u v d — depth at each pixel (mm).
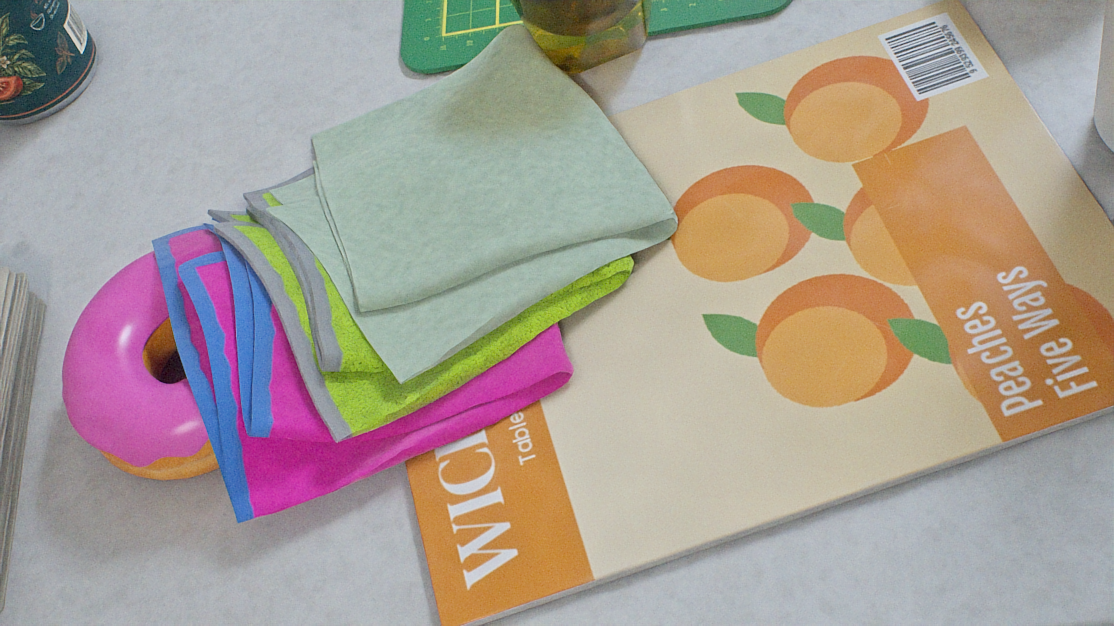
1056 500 469
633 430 515
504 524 504
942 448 484
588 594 487
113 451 531
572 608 485
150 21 725
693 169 580
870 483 482
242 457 523
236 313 532
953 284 521
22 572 544
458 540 504
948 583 461
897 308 520
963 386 496
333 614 504
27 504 562
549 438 521
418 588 502
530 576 490
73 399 543
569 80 615
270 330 533
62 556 544
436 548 504
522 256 550
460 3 675
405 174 591
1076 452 477
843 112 581
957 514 474
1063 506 467
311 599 509
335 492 534
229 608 515
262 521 533
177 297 552
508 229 557
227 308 537
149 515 546
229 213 602
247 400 523
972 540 468
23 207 664
